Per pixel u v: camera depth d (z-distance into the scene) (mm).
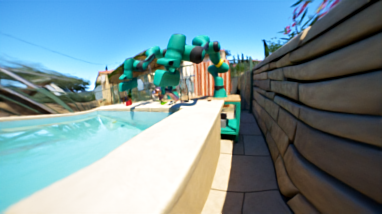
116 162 175
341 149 218
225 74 1924
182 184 153
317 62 263
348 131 208
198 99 1134
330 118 229
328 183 245
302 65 314
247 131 1293
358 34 225
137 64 684
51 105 6111
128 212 83
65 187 122
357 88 206
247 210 356
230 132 1060
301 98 354
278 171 518
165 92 497
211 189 578
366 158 201
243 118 1756
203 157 379
